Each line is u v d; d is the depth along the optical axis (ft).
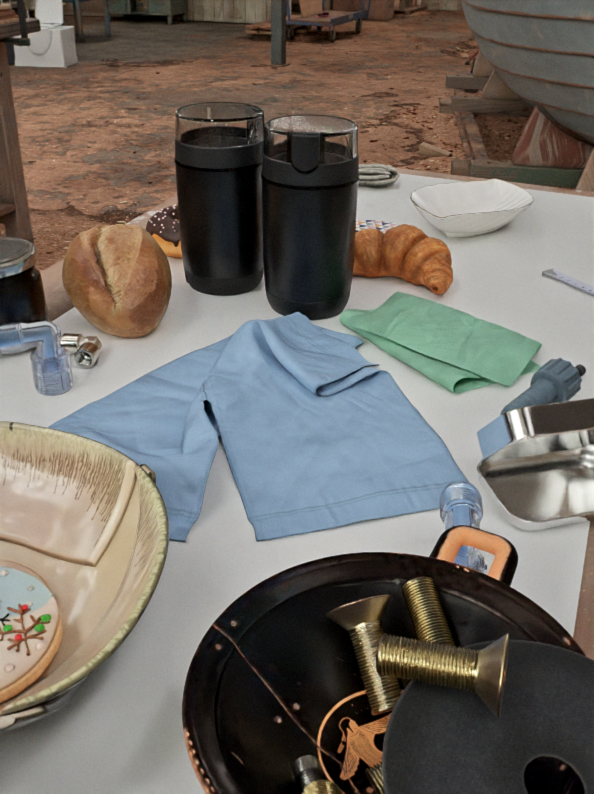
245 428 2.023
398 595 1.297
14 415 2.083
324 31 29.894
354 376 2.214
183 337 2.475
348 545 1.673
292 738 1.137
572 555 1.652
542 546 1.676
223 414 2.031
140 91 19.265
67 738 1.267
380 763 1.070
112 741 1.264
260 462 1.908
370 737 1.173
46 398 2.157
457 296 2.769
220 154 2.483
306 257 2.456
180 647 1.433
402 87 20.126
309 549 1.661
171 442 1.974
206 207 2.568
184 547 1.660
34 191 12.257
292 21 26.973
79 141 14.969
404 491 1.809
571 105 8.911
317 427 2.040
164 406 2.115
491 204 3.465
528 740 0.996
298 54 24.738
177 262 3.001
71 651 1.364
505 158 14.061
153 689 1.353
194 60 23.493
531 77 9.588
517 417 1.697
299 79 20.888
